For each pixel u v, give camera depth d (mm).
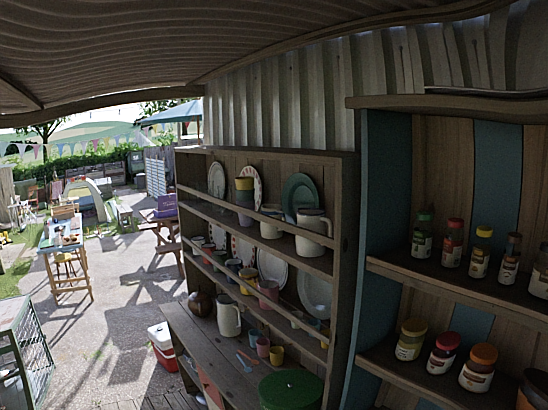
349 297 795
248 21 784
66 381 1804
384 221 674
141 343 2595
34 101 1025
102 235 5855
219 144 1754
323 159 752
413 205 722
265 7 694
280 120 1231
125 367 2176
